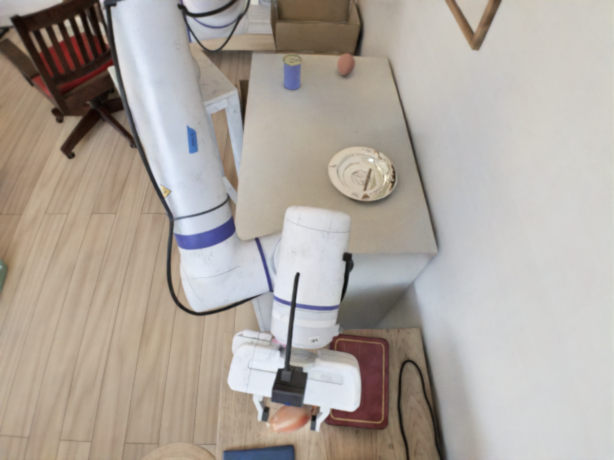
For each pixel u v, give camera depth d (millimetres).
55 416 1358
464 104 704
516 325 539
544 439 460
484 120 631
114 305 1631
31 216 1850
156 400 1432
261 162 911
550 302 464
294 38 1623
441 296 824
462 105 713
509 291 560
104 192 1964
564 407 427
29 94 2377
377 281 964
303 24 1556
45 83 1577
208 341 1578
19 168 2019
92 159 2086
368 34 1556
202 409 1429
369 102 1065
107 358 1503
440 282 831
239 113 1139
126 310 1623
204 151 483
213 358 1541
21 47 2690
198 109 466
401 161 945
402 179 912
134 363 1502
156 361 1515
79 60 1796
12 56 1552
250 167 900
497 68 582
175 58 423
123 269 1729
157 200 1958
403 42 1076
